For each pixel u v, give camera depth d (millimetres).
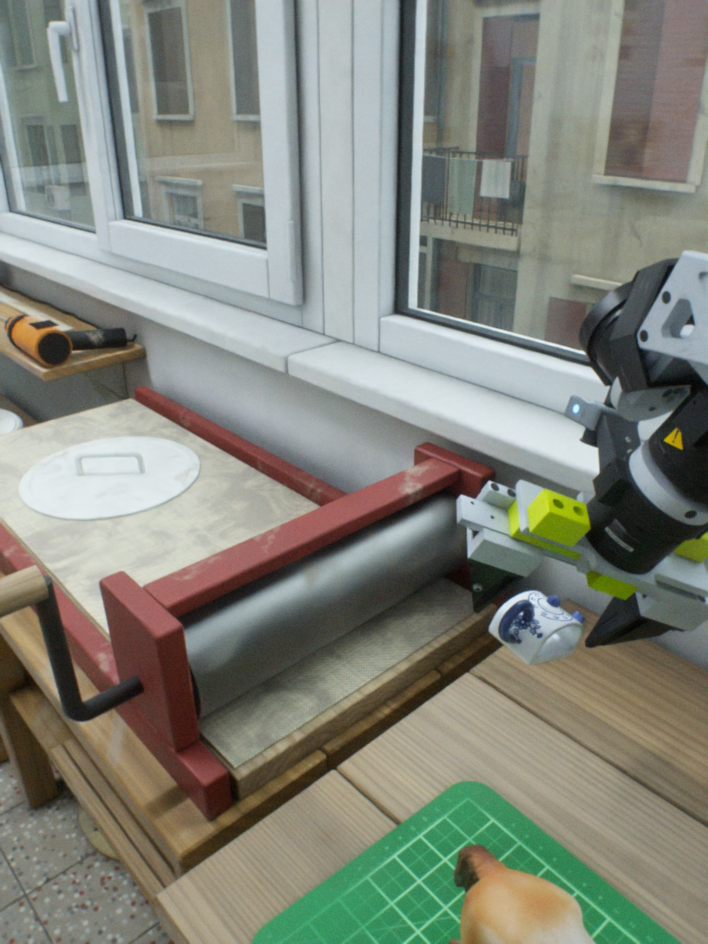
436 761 590
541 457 716
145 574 841
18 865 1304
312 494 1004
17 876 1284
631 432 476
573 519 422
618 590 450
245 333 1071
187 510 971
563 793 560
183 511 969
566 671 682
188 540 906
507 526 458
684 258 353
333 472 1053
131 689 588
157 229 1317
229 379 1187
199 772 574
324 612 659
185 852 560
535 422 777
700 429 370
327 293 1023
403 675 706
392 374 911
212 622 602
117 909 1234
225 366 1183
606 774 576
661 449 402
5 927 1199
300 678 690
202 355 1228
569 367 784
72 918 1217
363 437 977
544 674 679
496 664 692
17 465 1091
